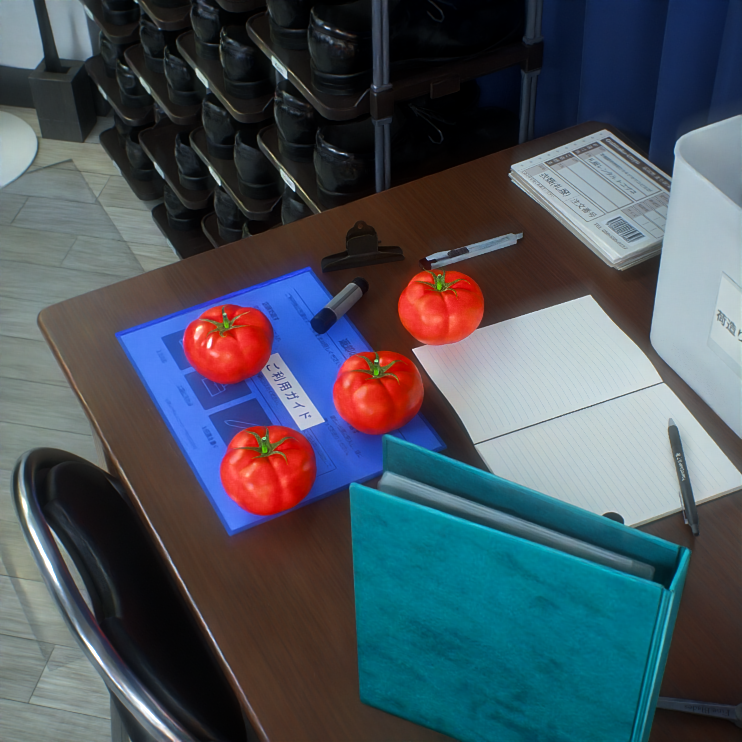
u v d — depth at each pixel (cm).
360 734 111.9
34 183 290.0
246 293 151.9
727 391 133.4
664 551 90.8
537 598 93.9
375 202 163.8
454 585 97.0
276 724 112.7
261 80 204.7
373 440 135.3
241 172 216.0
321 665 116.8
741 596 121.1
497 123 191.1
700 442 133.6
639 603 89.5
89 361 144.8
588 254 155.9
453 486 97.6
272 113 204.5
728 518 127.5
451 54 176.0
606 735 101.3
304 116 188.6
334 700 114.3
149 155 260.4
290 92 194.5
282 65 178.2
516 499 95.0
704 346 134.4
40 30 285.4
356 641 118.5
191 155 246.2
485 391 138.9
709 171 134.5
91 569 121.7
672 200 130.8
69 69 294.3
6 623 208.2
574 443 133.9
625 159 165.1
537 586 93.0
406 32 171.7
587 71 171.2
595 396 138.5
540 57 178.3
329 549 125.9
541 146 171.4
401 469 99.4
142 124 269.4
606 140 168.2
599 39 167.1
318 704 114.0
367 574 100.8
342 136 186.9
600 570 89.0
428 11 172.1
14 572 215.2
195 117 236.0
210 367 137.6
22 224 279.8
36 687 199.8
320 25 166.9
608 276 153.0
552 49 183.5
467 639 100.8
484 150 188.9
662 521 127.4
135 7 257.9
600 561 94.8
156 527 128.2
